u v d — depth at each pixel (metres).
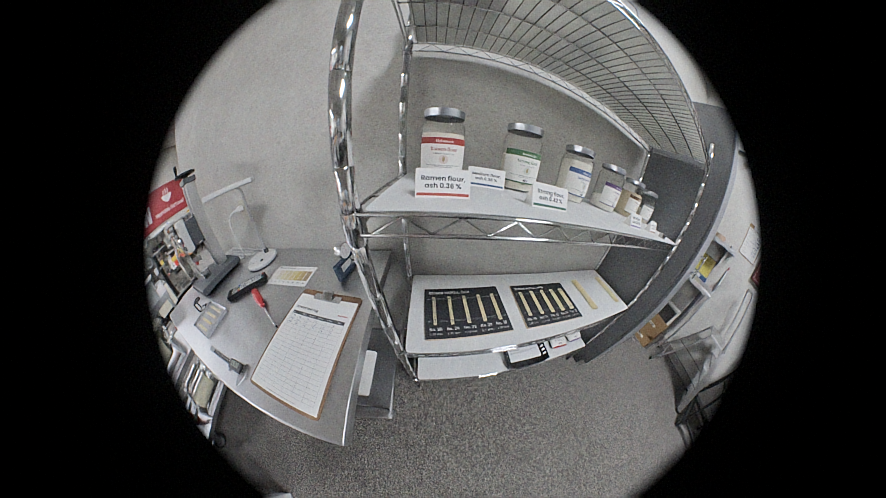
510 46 0.203
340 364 0.243
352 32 0.050
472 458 0.430
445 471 0.365
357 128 0.359
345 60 0.067
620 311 0.523
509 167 0.309
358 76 0.264
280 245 0.539
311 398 0.164
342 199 0.142
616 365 0.769
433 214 0.167
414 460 0.403
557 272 0.761
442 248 0.644
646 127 0.251
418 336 0.444
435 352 0.407
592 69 0.170
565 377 0.794
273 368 0.173
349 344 0.286
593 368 0.805
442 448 0.476
